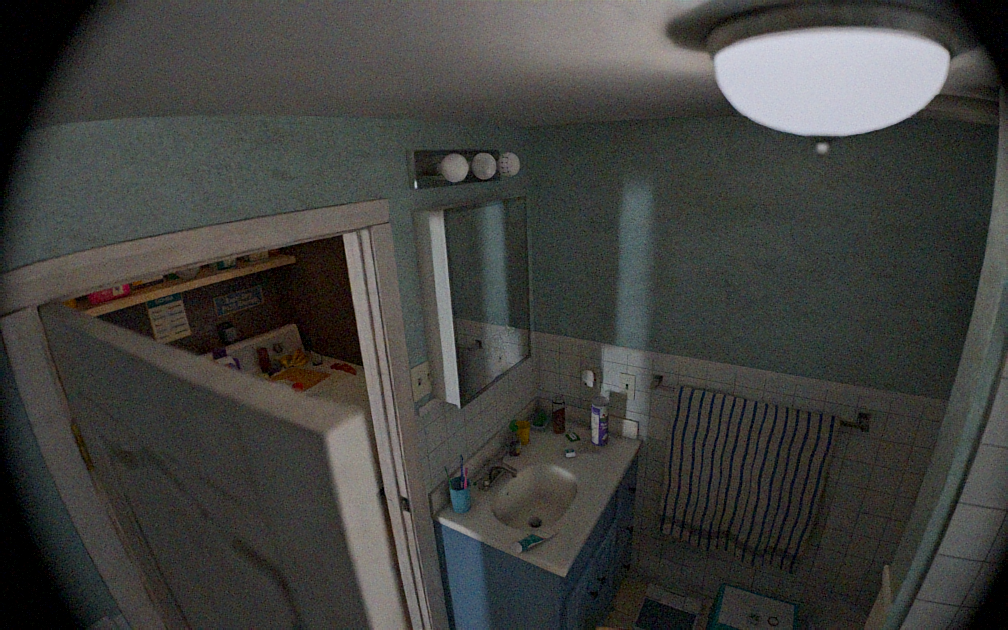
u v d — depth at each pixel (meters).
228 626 0.604
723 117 1.517
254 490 0.381
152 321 2.360
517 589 1.559
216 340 2.702
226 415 0.362
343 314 2.716
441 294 1.420
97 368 0.527
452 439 1.727
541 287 2.086
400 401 1.439
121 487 0.686
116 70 0.409
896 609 0.749
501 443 2.010
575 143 1.808
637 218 1.774
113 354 0.473
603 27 0.442
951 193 1.240
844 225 1.428
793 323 1.600
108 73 0.412
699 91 0.914
